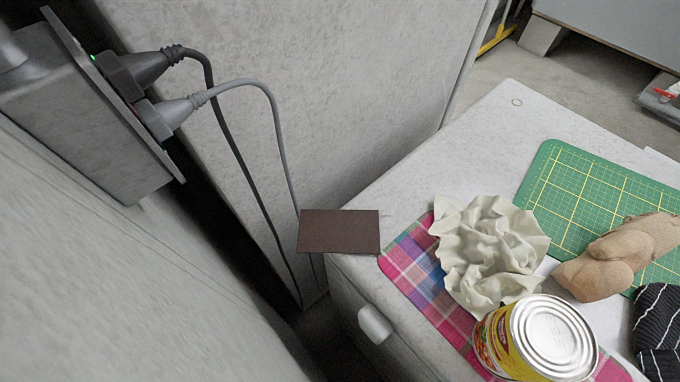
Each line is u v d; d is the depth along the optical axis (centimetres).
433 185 49.0
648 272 40.8
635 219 38.8
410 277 41.4
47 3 63.7
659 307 37.3
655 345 34.8
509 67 191.6
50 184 14.2
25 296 8.1
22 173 12.5
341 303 70.1
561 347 27.9
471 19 55.0
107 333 10.2
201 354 16.4
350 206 47.5
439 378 39.0
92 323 9.9
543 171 49.5
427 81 59.4
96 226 15.6
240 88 31.4
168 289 18.9
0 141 12.8
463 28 55.2
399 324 39.3
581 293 36.7
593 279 35.7
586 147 52.1
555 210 45.8
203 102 24.3
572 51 198.0
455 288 40.2
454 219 44.5
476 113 56.8
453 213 44.4
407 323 38.8
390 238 44.6
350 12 34.7
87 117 17.2
